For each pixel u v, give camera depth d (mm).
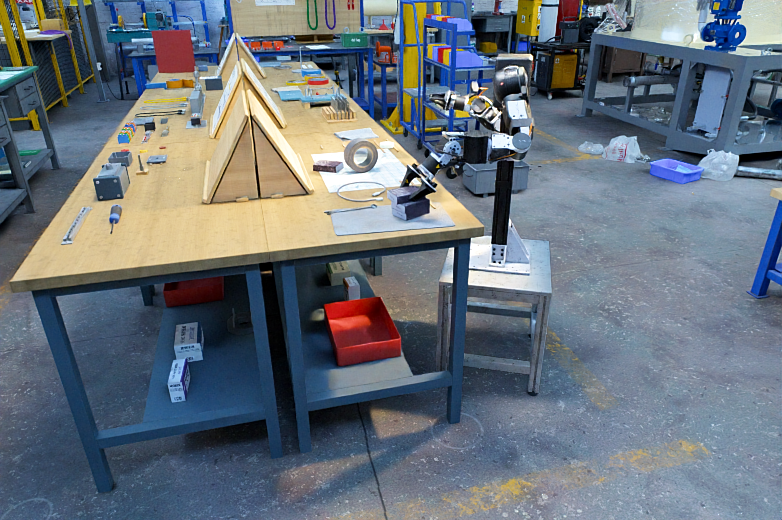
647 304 2838
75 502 1800
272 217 1808
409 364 2421
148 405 1879
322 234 1685
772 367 2377
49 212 4040
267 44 6127
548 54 7413
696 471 1886
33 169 4397
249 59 4196
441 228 1716
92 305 2884
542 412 2147
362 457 1956
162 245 1627
